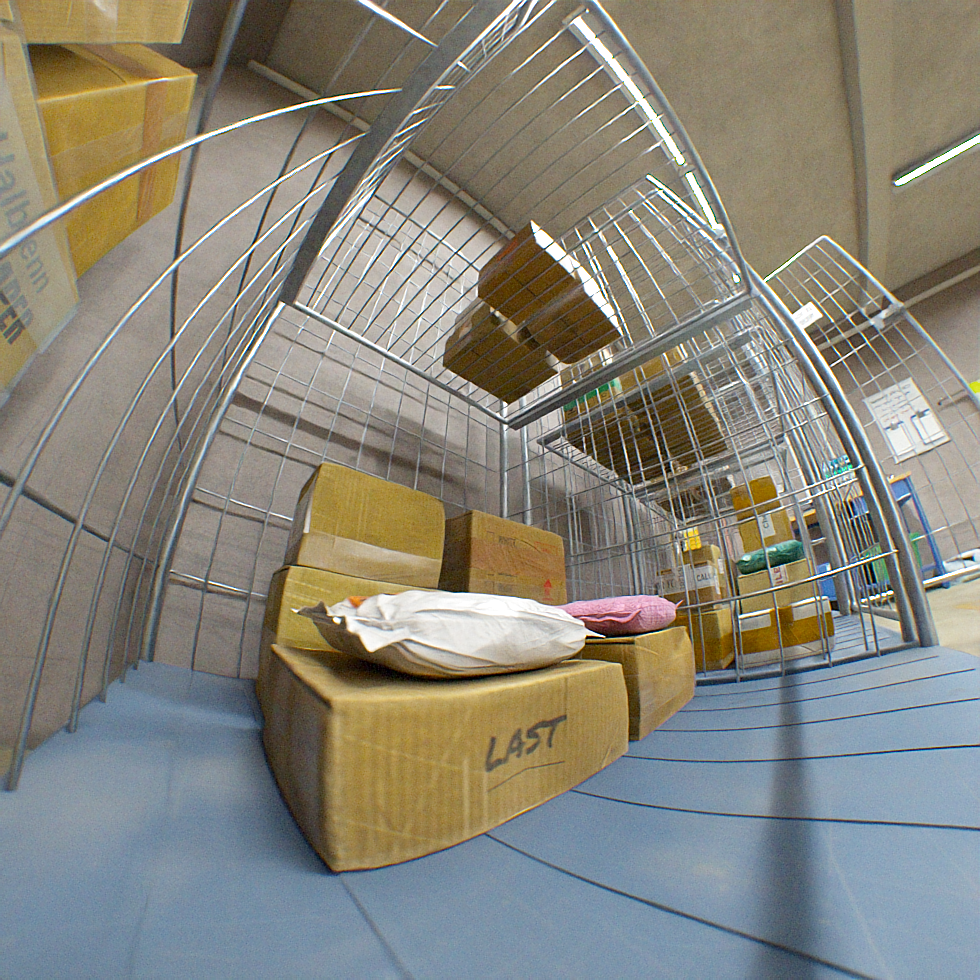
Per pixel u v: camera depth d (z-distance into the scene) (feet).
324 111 3.734
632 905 0.164
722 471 3.965
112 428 1.190
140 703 0.492
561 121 4.708
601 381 2.490
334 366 2.461
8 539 0.627
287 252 2.447
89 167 0.581
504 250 1.923
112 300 1.264
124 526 1.126
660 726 0.839
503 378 2.653
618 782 0.510
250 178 2.326
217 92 2.174
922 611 0.582
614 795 0.450
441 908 0.182
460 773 0.389
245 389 1.887
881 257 4.734
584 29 2.849
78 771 0.180
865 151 2.877
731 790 0.351
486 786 0.406
